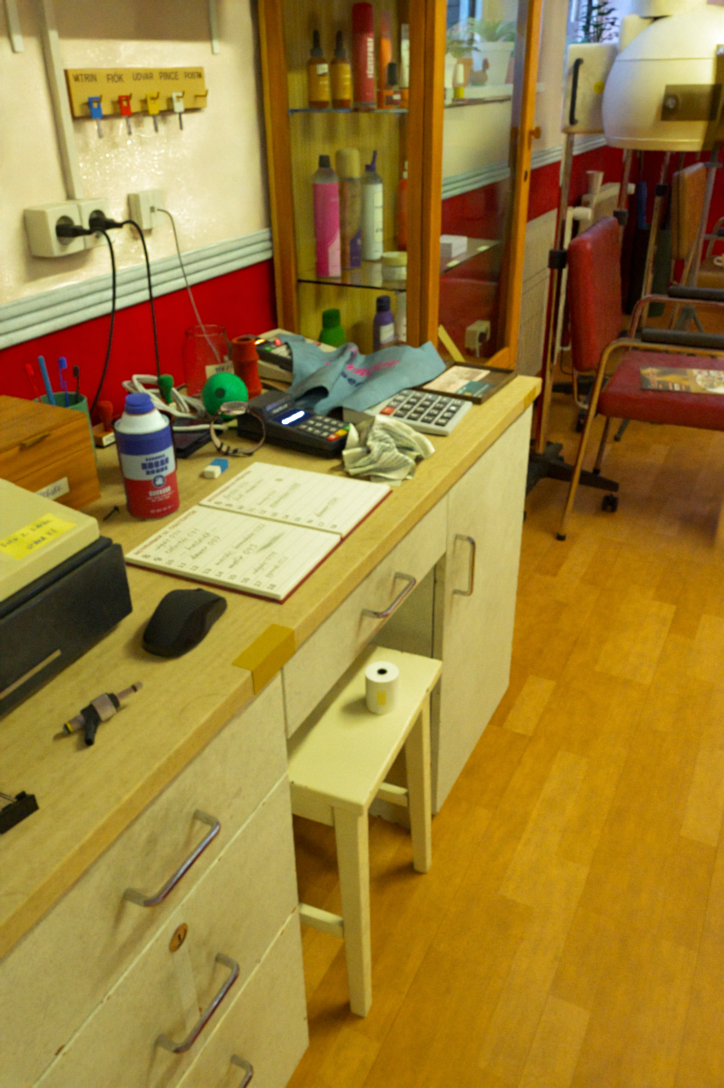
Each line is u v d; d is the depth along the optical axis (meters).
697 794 1.667
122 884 0.703
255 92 1.592
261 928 0.968
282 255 1.713
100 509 1.103
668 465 3.034
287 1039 1.114
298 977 1.103
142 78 1.313
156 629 0.816
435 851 1.557
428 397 1.395
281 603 0.897
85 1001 0.690
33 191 1.192
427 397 1.394
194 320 1.570
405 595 1.071
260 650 0.827
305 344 1.591
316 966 1.362
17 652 0.730
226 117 1.532
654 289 4.724
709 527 2.623
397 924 1.426
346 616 1.001
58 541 0.782
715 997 1.304
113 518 1.080
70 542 0.794
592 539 2.571
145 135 1.363
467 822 1.616
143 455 1.028
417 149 1.498
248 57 1.552
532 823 1.611
